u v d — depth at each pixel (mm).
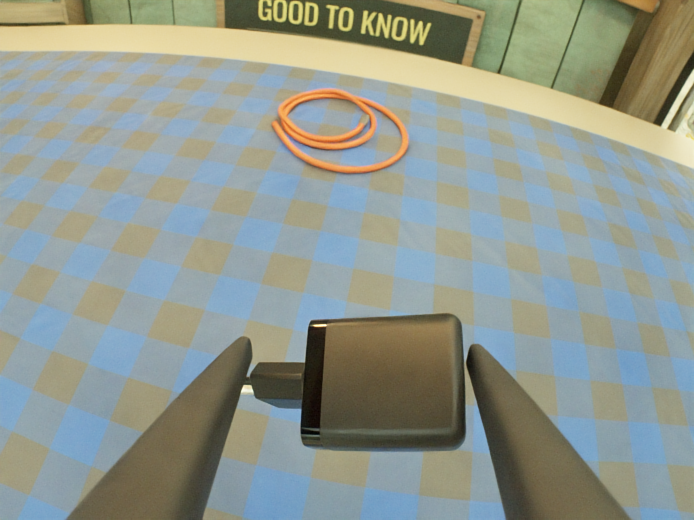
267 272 356
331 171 449
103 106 505
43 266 335
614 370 318
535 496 83
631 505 242
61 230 363
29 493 216
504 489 96
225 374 127
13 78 559
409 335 142
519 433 102
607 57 736
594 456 268
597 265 397
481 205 437
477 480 257
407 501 246
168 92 534
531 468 90
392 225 405
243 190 418
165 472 89
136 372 285
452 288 362
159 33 673
